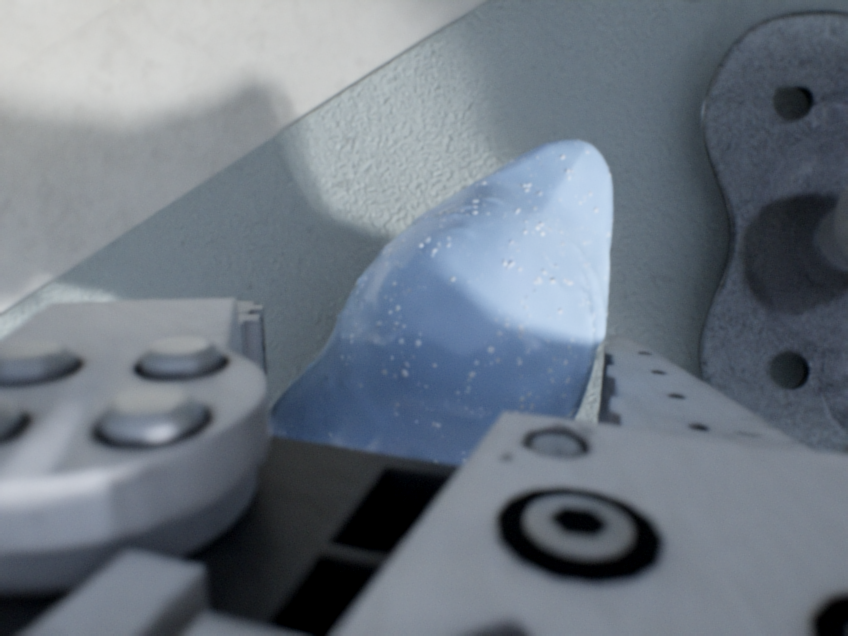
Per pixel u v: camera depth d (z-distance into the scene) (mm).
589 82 136
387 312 78
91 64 157
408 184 142
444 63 141
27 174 160
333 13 147
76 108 158
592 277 82
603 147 135
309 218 146
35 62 160
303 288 146
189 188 153
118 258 154
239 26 151
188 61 153
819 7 128
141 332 54
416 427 80
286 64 149
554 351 76
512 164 87
